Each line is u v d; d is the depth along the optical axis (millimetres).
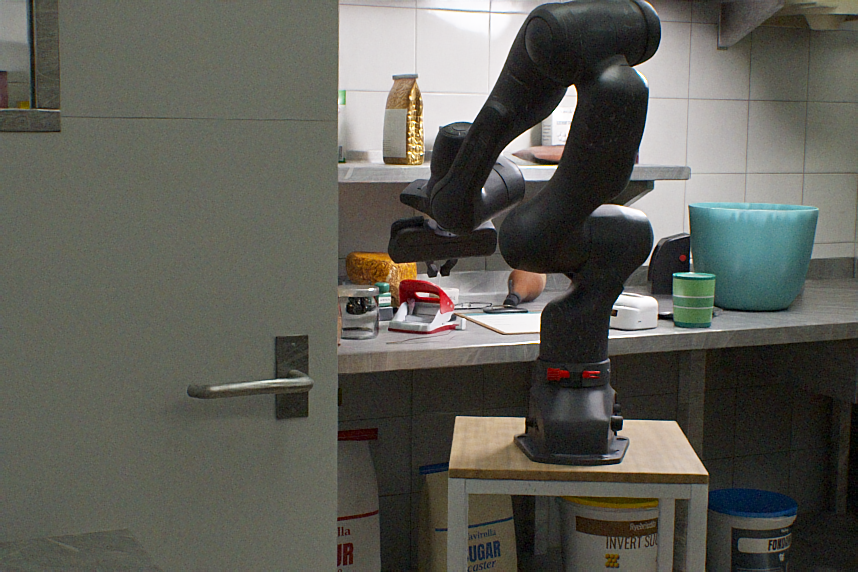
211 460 1575
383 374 3362
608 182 2055
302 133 1576
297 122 1572
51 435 1487
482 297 3367
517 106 2161
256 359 1585
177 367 1543
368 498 2922
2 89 2788
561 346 2154
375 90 3260
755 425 3874
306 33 1563
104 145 1475
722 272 3133
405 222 2444
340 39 3207
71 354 1486
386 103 3145
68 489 1503
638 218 2169
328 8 1572
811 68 3800
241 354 1576
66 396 1490
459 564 2067
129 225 1498
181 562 1574
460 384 3456
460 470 2048
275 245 1578
